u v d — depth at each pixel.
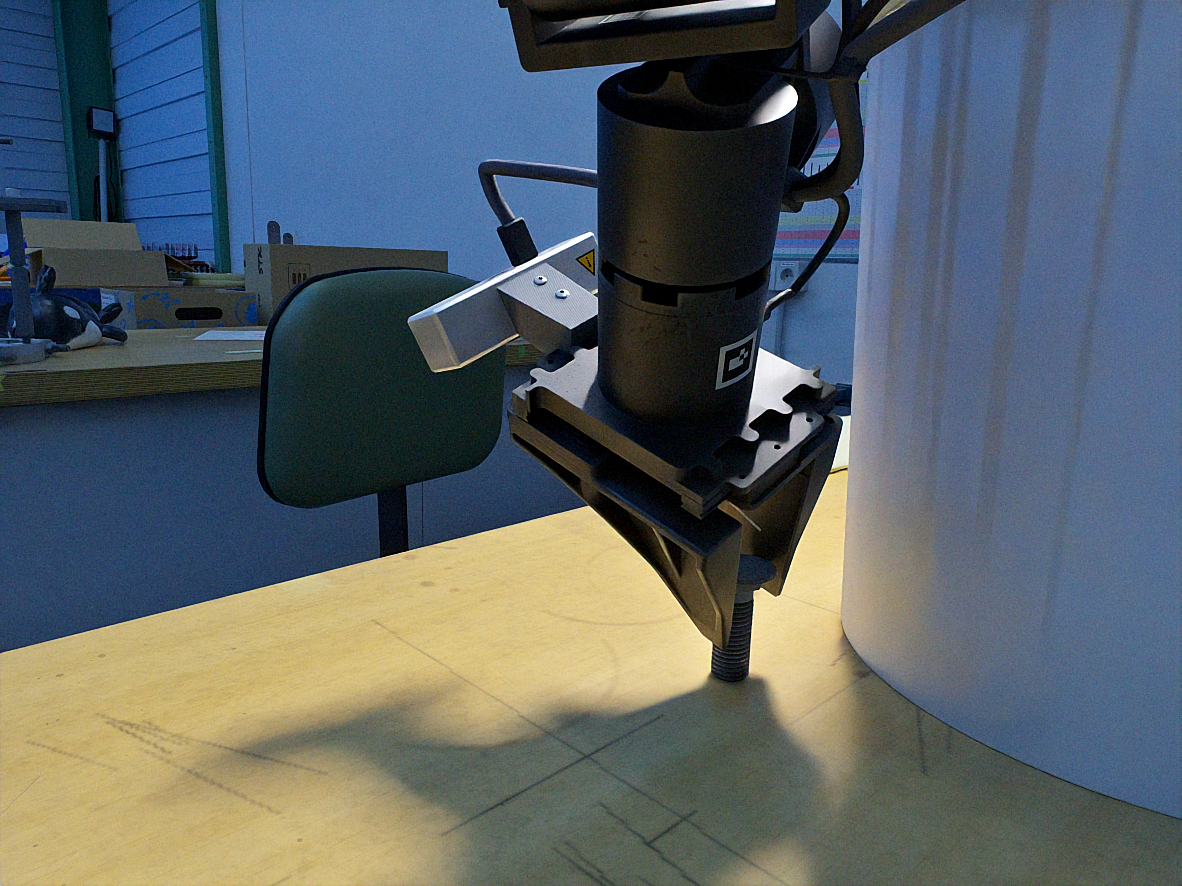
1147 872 0.239
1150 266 0.241
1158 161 0.236
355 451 1.050
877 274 0.339
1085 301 0.254
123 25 5.450
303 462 0.994
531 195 2.844
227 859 0.234
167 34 4.943
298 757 0.283
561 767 0.281
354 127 3.594
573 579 0.451
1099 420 0.257
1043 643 0.279
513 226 0.353
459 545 0.500
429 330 0.329
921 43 0.299
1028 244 0.266
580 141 2.649
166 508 1.379
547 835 0.247
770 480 0.287
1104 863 0.242
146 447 1.342
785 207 0.272
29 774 0.269
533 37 0.231
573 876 0.231
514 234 0.353
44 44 5.574
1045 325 0.264
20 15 5.445
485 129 2.974
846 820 0.258
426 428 1.140
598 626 0.393
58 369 1.207
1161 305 0.241
